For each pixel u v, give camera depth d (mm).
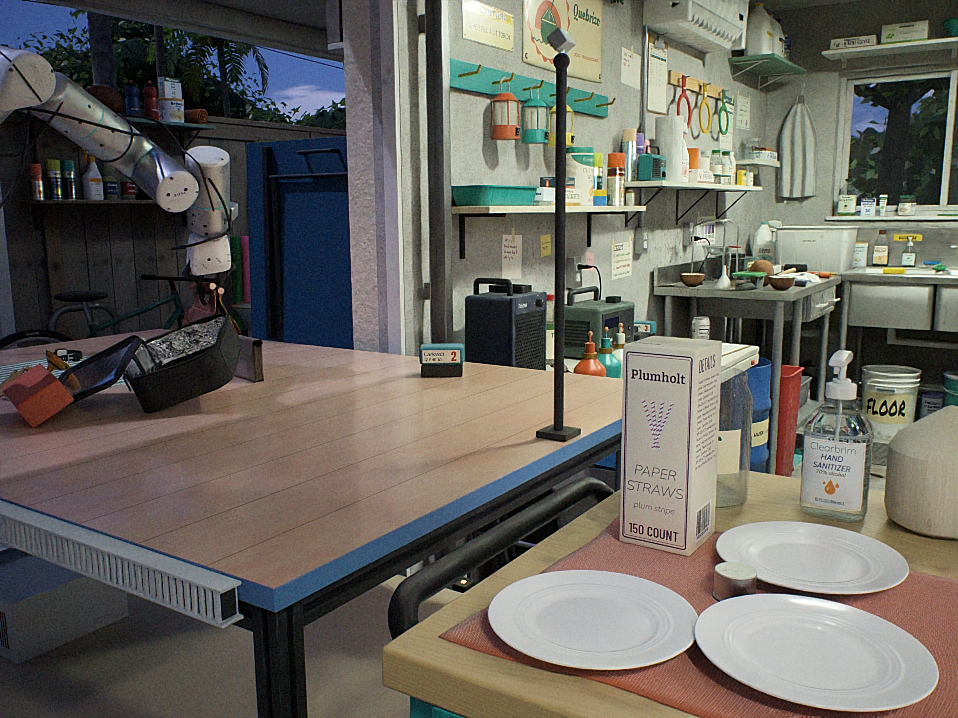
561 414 1507
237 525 1101
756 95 5148
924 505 875
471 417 1664
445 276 2445
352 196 2513
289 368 2204
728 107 4729
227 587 927
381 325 2526
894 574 767
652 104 3818
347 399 1834
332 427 1597
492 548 914
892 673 613
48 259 4422
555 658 628
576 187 3040
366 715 1770
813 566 802
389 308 2477
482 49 2681
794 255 4844
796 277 4173
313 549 1021
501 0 2747
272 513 1144
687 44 4094
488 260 2819
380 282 2504
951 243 4864
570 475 1509
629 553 851
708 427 853
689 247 4407
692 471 826
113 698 1841
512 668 642
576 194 2995
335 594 1023
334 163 2962
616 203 3229
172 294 4740
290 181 3086
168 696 1847
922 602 741
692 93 4248
